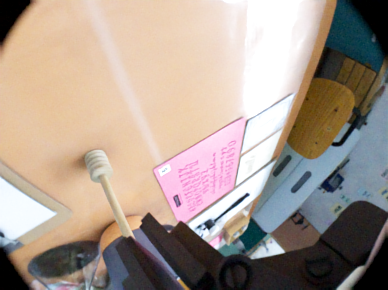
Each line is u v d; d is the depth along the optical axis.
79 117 0.144
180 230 0.073
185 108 0.206
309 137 0.787
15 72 0.100
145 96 0.168
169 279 0.066
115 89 0.148
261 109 0.308
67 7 0.096
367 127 1.782
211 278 0.050
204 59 0.179
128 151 0.198
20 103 0.112
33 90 0.113
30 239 0.185
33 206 0.160
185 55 0.165
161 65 0.158
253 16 0.178
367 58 1.105
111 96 0.150
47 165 0.152
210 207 0.462
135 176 0.230
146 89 0.164
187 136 0.239
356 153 2.027
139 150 0.206
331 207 2.745
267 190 1.197
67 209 0.193
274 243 5.402
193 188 0.344
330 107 0.646
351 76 1.277
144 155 0.216
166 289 0.050
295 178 1.078
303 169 1.048
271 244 5.395
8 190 0.135
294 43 0.246
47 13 0.092
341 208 2.572
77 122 0.146
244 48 0.200
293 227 3.386
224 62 0.196
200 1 0.140
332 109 0.644
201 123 0.239
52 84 0.118
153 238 0.067
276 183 1.158
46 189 0.165
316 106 0.691
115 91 0.149
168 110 0.194
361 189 2.147
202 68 0.185
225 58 0.194
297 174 1.071
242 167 0.421
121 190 0.231
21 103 0.112
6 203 0.140
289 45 0.242
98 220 0.242
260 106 0.299
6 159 0.126
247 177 0.498
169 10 0.132
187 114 0.214
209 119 0.244
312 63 0.313
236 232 0.810
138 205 0.275
